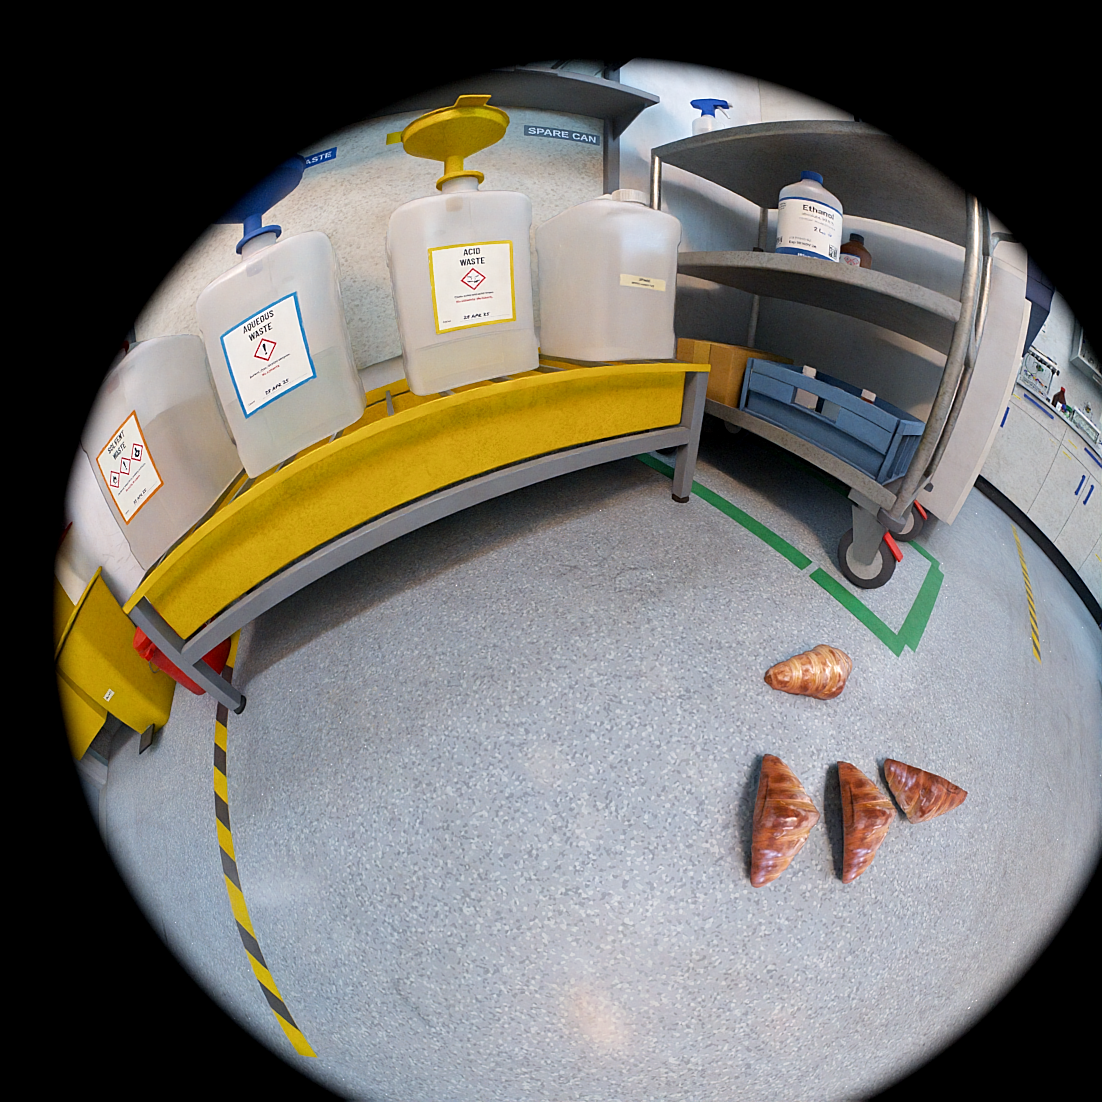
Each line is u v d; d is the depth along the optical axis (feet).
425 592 1.695
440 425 1.136
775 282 1.296
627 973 0.638
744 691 1.327
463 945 0.666
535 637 1.509
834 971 0.512
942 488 1.753
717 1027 0.451
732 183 0.945
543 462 1.480
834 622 1.568
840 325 1.755
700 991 0.569
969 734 1.034
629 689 1.344
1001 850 0.540
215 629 0.822
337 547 1.112
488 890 0.818
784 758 1.124
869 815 0.742
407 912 0.710
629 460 2.714
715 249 1.693
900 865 0.733
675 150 0.628
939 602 1.684
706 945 0.691
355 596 1.680
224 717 1.044
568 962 0.664
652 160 0.773
